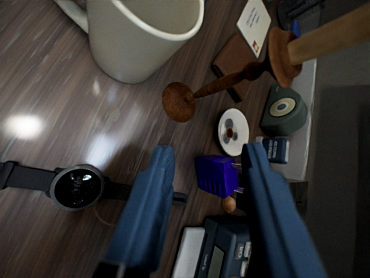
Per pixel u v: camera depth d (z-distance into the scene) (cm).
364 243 20.2
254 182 7.0
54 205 12.4
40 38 12.0
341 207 23.6
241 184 26.8
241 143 26.1
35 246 11.6
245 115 29.5
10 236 10.8
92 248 14.0
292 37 8.8
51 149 12.4
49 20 12.3
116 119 15.6
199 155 22.3
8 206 10.8
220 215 24.9
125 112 16.2
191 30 9.8
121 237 6.0
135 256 5.5
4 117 10.8
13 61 11.0
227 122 24.7
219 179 17.9
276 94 33.2
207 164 19.3
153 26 15.3
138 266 5.3
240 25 28.9
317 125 31.4
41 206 11.9
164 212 8.8
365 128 25.1
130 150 16.4
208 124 23.5
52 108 12.5
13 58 11.0
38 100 11.9
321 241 23.8
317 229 24.8
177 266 18.6
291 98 29.4
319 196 26.4
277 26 40.3
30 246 11.4
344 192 24.0
